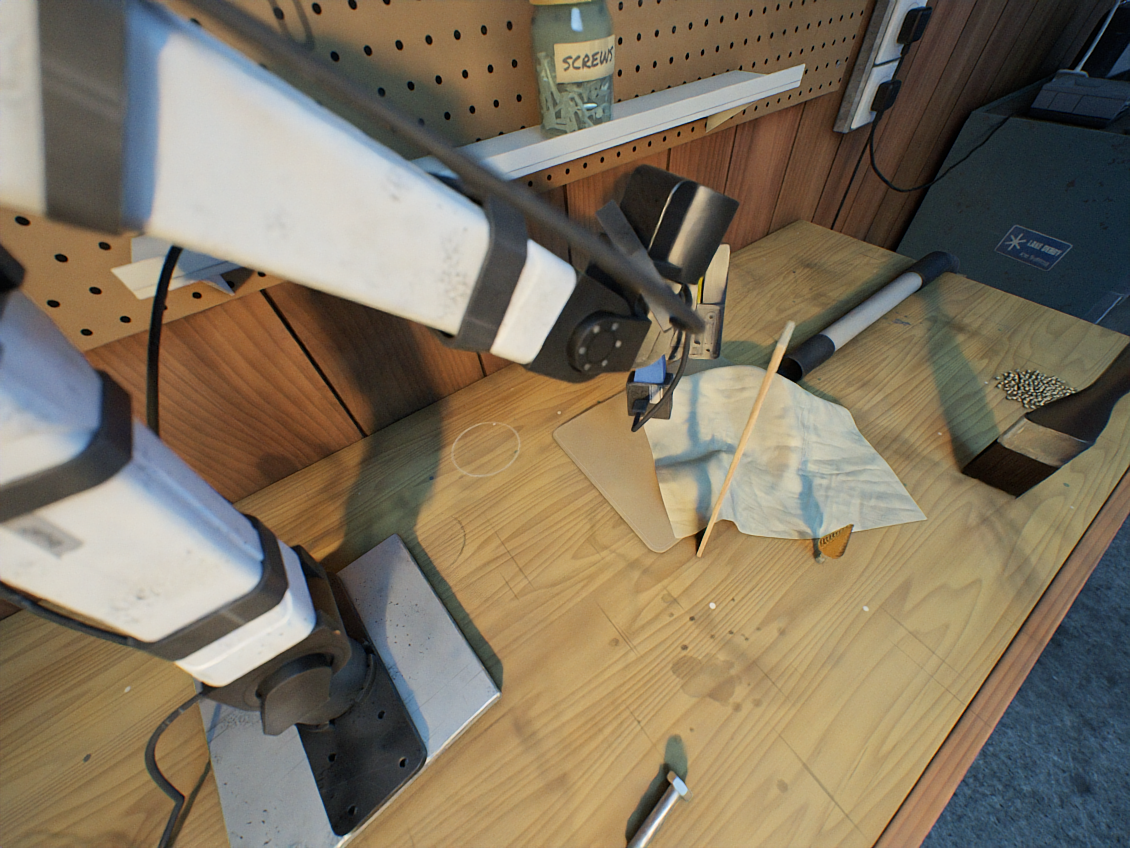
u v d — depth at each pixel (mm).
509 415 570
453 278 175
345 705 326
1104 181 913
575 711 348
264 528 238
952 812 935
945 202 1142
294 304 419
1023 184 1011
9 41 82
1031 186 1002
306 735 327
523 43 380
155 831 316
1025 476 427
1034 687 1072
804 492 465
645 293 111
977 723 327
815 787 309
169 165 108
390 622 388
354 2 303
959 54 880
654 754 327
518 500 483
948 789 304
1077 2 1065
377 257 153
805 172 804
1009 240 1077
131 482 151
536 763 328
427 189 152
